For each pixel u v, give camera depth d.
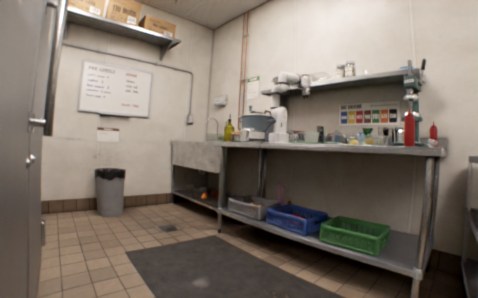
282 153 2.638
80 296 1.067
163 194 3.251
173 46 3.127
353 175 2.030
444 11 1.486
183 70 3.390
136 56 2.912
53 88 0.584
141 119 3.015
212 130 3.635
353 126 2.048
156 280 1.324
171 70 3.280
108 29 2.560
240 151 3.148
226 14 3.260
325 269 1.582
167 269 1.477
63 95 2.335
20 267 0.475
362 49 1.981
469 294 0.957
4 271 0.338
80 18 2.257
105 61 2.640
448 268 1.417
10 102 0.333
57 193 2.317
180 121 3.420
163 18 3.131
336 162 2.160
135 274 1.365
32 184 0.709
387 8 1.793
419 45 1.619
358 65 2.013
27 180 0.580
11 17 0.299
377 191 1.860
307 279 1.450
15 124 0.383
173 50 3.281
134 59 2.881
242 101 3.159
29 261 0.624
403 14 1.698
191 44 3.480
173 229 2.271
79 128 2.478
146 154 3.079
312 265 1.651
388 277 1.415
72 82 2.393
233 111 3.287
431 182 1.029
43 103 1.034
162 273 1.419
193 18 3.383
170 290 1.239
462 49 1.412
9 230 0.363
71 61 2.367
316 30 2.344
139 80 2.954
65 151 2.376
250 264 1.648
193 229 2.337
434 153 0.983
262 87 2.900
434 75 1.546
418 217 1.599
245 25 3.182
